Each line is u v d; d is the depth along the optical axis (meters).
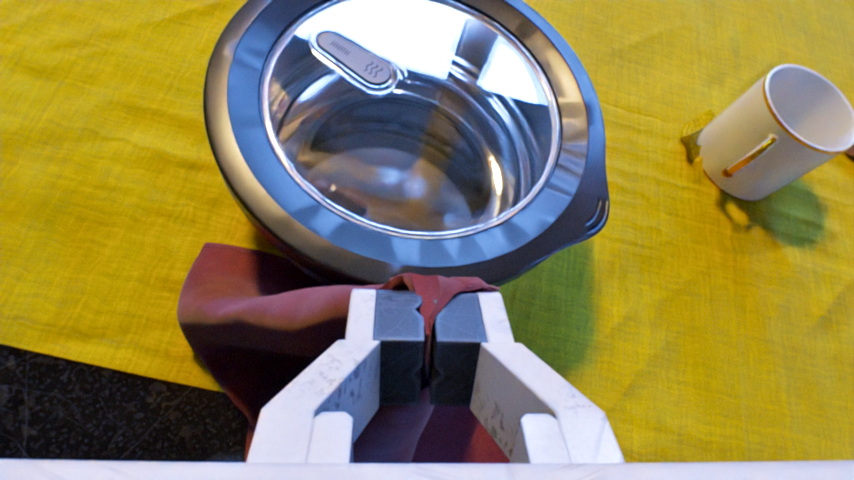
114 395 0.218
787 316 0.302
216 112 0.196
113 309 0.231
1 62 0.266
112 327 0.228
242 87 0.204
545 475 0.061
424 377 0.102
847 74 0.408
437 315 0.099
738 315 0.296
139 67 0.282
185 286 0.227
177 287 0.240
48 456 0.205
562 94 0.237
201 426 0.220
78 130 0.261
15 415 0.208
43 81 0.267
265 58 0.213
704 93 0.364
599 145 0.228
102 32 0.286
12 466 0.058
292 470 0.060
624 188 0.316
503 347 0.092
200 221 0.255
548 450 0.072
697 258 0.306
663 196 0.320
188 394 0.224
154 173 0.260
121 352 0.224
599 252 0.294
